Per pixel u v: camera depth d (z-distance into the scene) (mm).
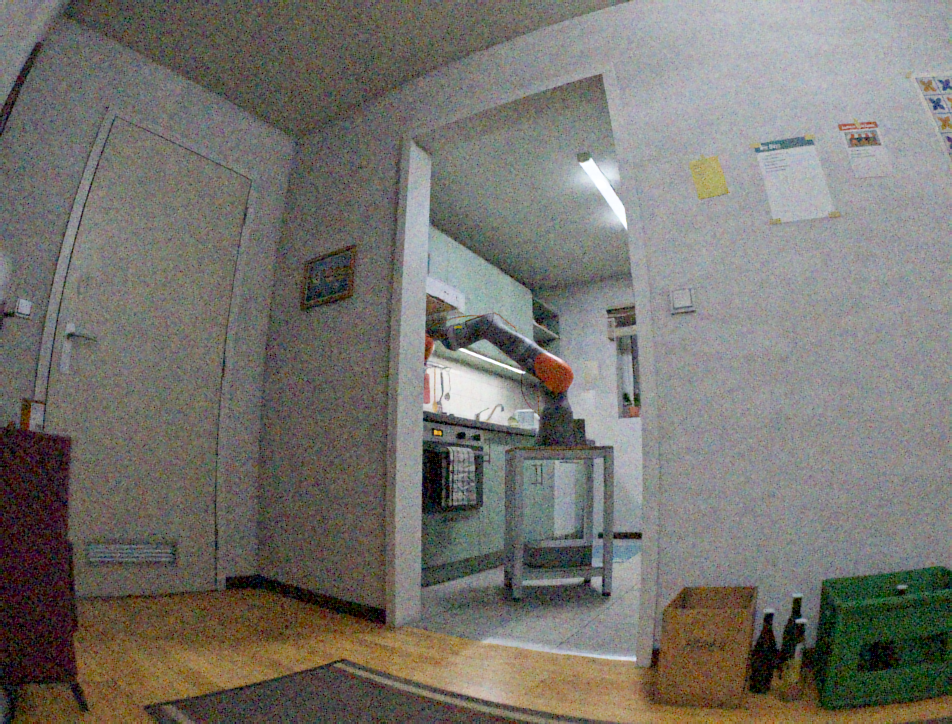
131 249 1890
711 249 1440
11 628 633
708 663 987
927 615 706
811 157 1279
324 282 2345
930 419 993
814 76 1281
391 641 1624
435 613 2030
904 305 1078
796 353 1254
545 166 3098
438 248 3351
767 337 1310
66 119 1588
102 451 1713
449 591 2465
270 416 2412
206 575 2035
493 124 2100
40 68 1435
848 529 1082
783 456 1230
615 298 4830
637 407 4577
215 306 2263
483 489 3036
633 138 1639
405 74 2280
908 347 1059
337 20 1887
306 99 2426
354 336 2183
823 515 1132
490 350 3793
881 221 1137
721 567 1264
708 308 1422
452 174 3224
